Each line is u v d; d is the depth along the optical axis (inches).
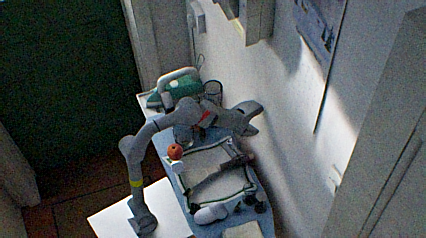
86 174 120.22
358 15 37.38
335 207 38.69
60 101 106.00
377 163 30.06
